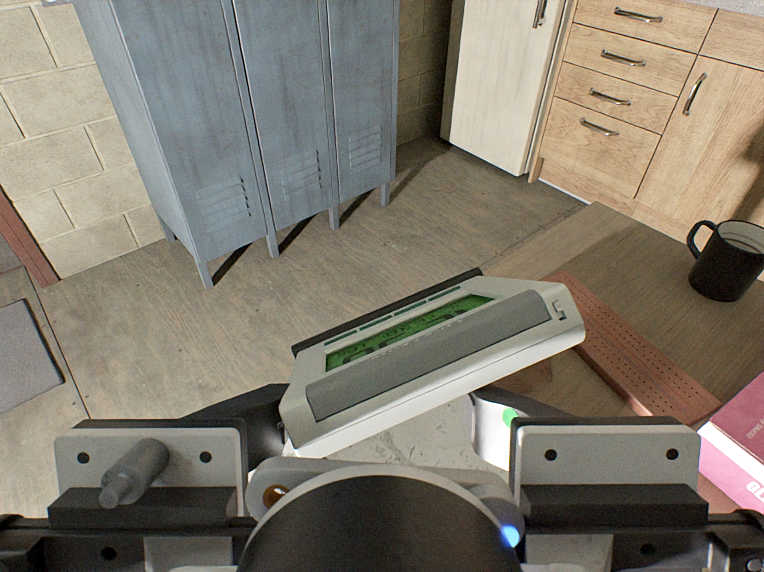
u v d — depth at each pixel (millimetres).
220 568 90
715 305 700
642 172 1896
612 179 2008
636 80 1762
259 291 1793
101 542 104
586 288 699
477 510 84
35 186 1610
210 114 1400
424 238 2031
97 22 1276
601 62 1831
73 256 1820
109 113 1633
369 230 2072
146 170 1672
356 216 2147
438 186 2331
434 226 2093
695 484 113
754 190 1625
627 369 593
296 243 2004
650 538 104
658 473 113
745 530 105
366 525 70
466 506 82
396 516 73
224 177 1543
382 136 1897
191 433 112
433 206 2206
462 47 2227
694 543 105
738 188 1660
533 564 91
